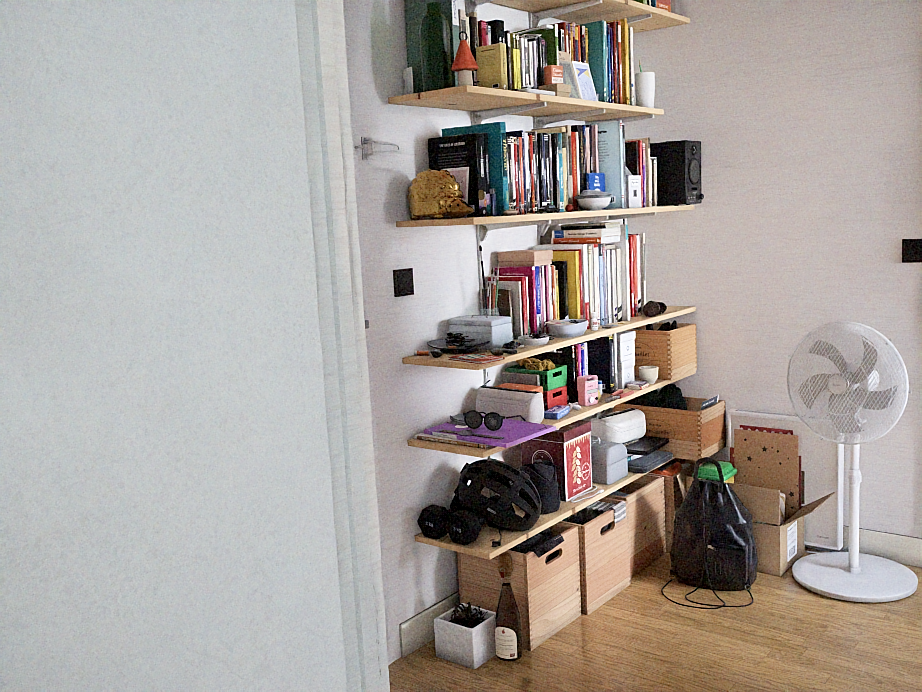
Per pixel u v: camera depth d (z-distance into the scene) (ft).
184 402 3.110
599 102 9.641
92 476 2.883
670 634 9.214
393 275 8.682
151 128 2.964
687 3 11.312
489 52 8.360
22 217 2.680
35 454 2.747
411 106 8.783
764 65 10.836
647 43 11.716
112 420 2.922
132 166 2.923
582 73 9.922
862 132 10.268
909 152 9.999
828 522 10.937
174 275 3.055
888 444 10.579
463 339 8.881
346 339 3.833
